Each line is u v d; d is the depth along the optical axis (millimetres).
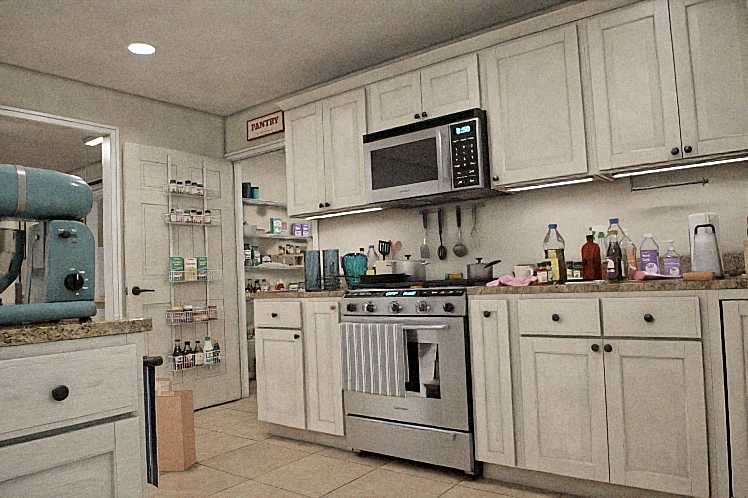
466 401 2493
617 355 2116
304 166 3632
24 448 1024
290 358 3225
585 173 2540
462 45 2907
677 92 2286
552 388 2273
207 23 2972
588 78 2534
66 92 3620
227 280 4485
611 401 2127
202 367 4235
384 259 3421
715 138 2202
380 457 2919
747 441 1864
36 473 1044
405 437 2699
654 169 2469
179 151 4196
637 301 2075
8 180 1171
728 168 2444
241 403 4373
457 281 2627
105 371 1164
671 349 2000
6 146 5225
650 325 2044
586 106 2539
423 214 3409
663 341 2017
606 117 2465
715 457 1920
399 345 2642
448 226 3336
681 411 1980
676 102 2288
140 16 2846
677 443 1982
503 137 2780
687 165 2387
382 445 2784
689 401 1959
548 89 2632
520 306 2363
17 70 3376
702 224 2185
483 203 3189
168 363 4001
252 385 5122
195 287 4233
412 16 3012
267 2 2781
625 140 2415
